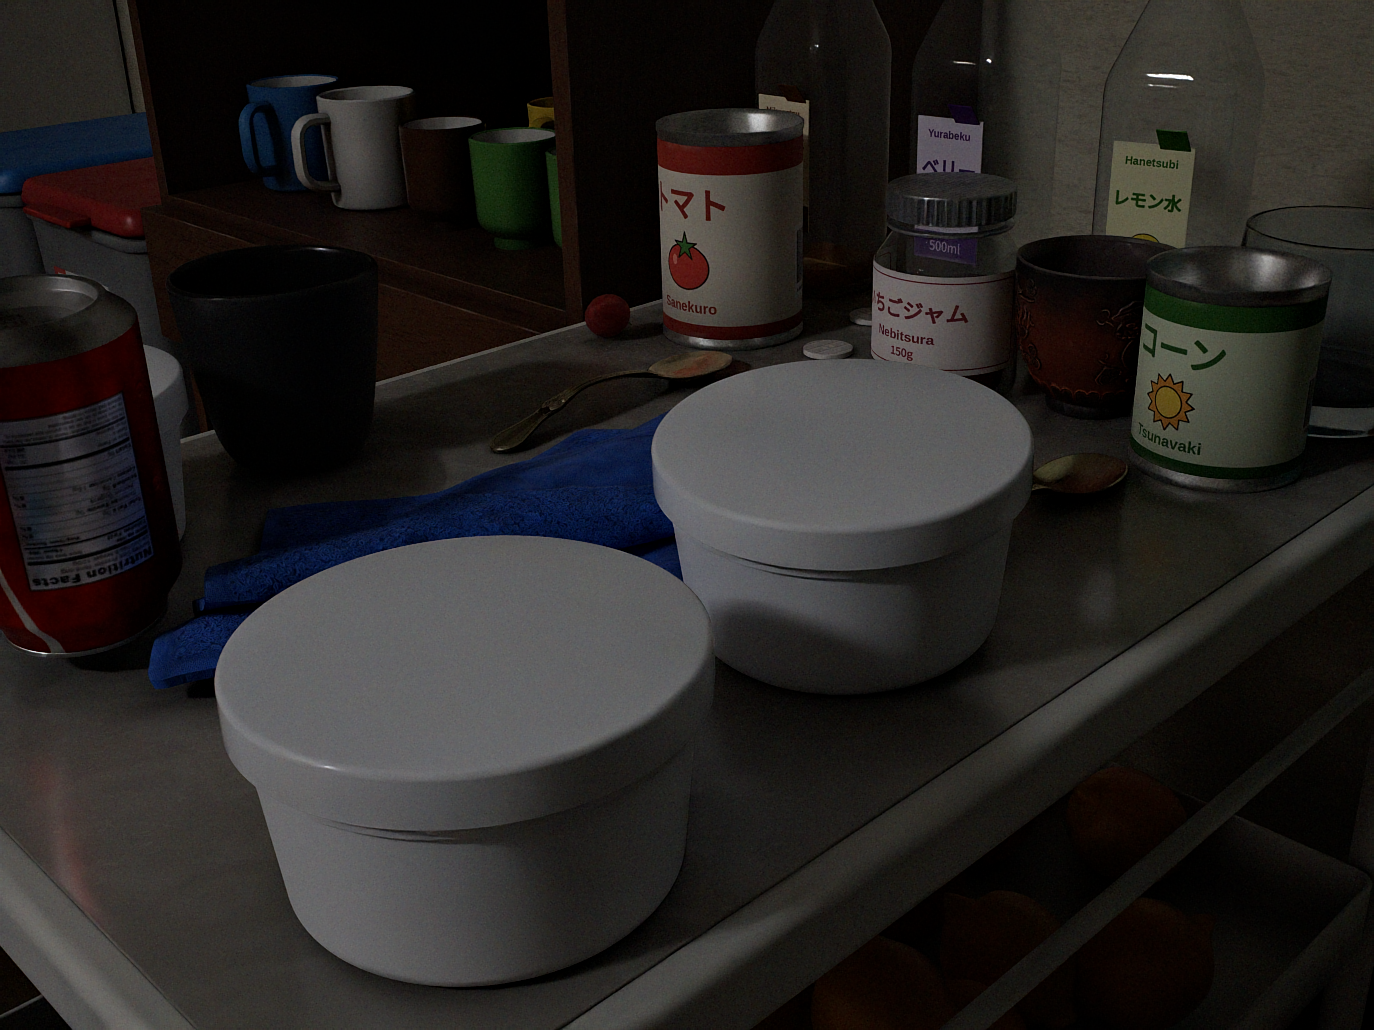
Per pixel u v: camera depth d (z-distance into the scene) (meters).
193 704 0.473
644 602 0.379
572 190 0.944
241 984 0.356
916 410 0.482
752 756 0.438
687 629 0.367
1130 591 0.526
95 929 0.377
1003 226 0.676
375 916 0.341
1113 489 0.607
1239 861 0.822
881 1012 0.614
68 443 0.445
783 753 0.439
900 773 0.429
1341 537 0.569
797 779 0.427
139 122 1.924
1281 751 0.640
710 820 0.410
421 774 0.315
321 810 0.324
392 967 0.348
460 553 0.408
